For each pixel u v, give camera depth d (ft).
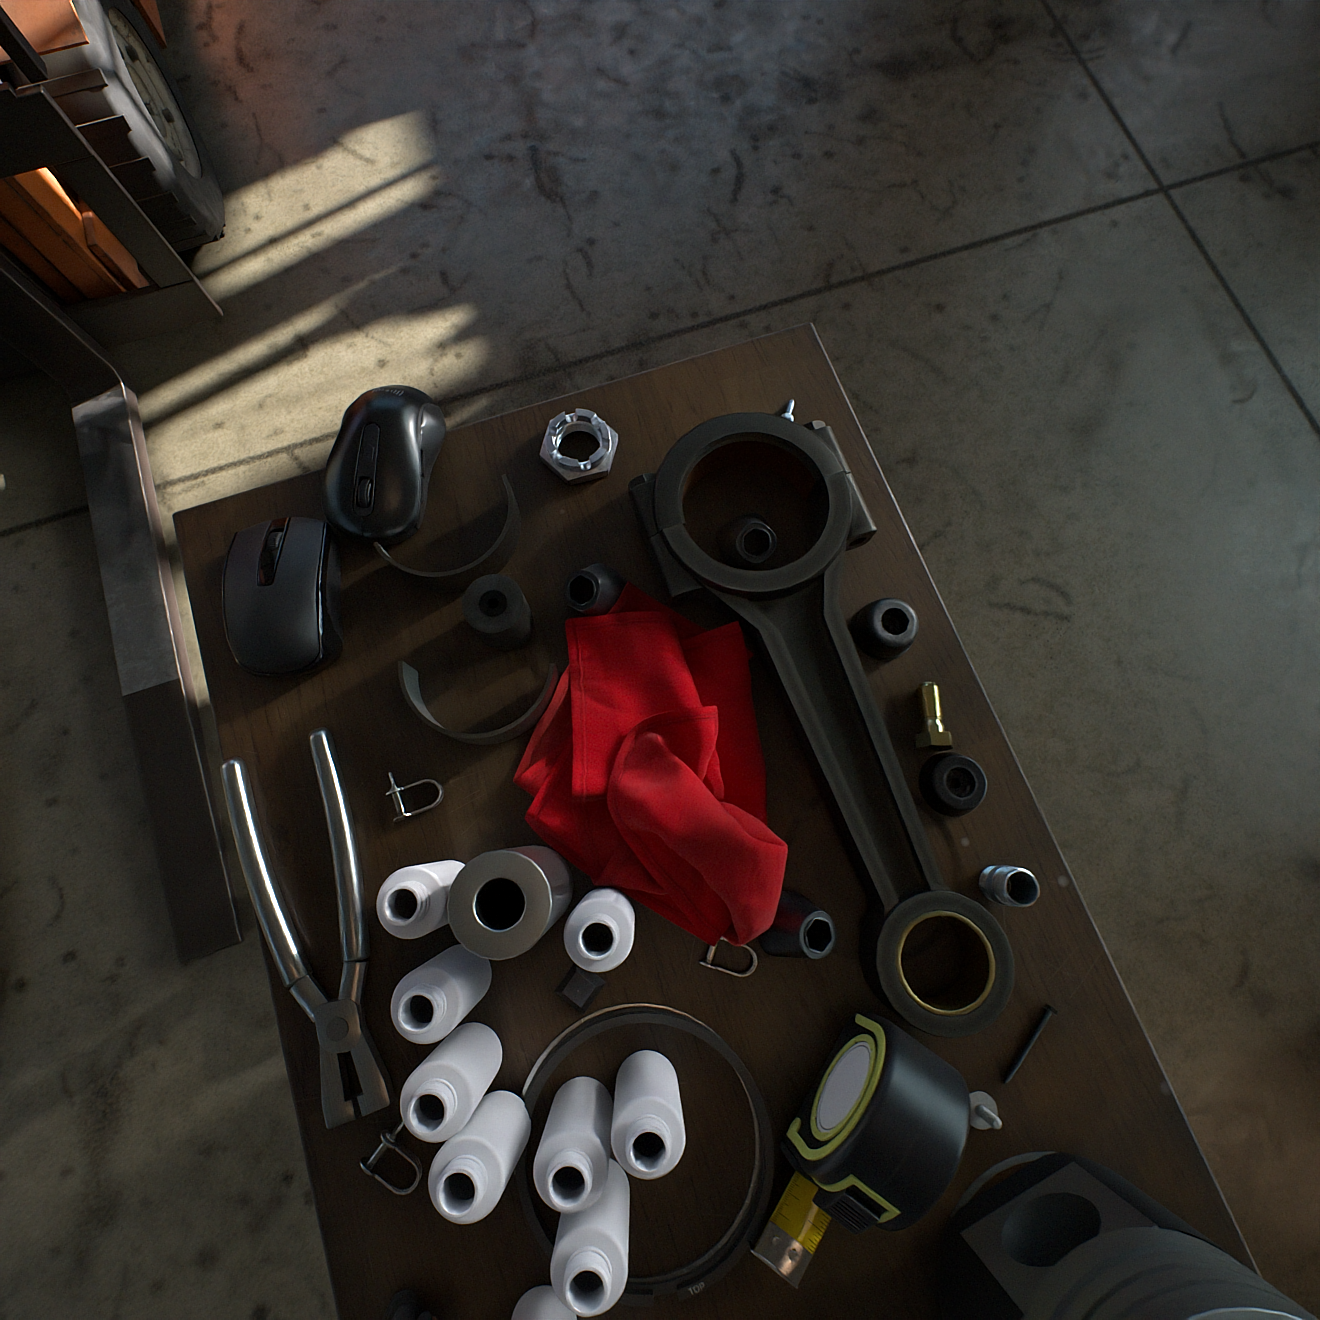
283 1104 3.735
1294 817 4.116
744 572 1.409
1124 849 4.068
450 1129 1.068
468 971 1.200
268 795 1.417
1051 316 4.914
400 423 1.491
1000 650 4.344
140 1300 3.526
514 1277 1.226
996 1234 1.155
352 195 5.127
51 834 4.055
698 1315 1.214
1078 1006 1.333
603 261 5.003
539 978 1.340
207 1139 3.695
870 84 5.397
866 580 1.532
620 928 1.136
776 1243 1.181
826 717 1.390
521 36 5.494
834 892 1.379
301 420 4.693
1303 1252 3.604
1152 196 5.162
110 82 3.779
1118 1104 1.295
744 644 1.445
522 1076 1.300
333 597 1.478
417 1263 1.230
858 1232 1.081
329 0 5.572
